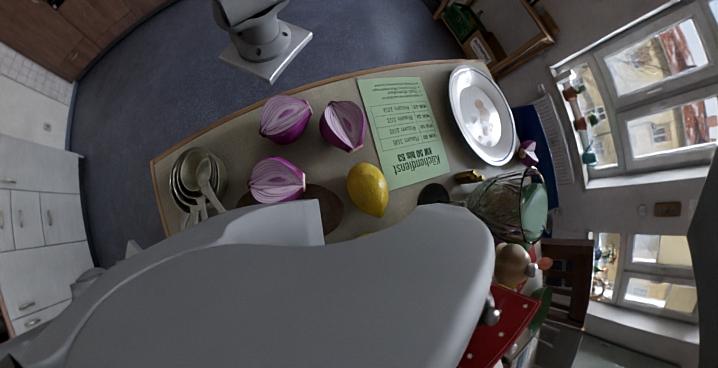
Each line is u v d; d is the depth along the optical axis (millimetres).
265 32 213
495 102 381
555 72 874
